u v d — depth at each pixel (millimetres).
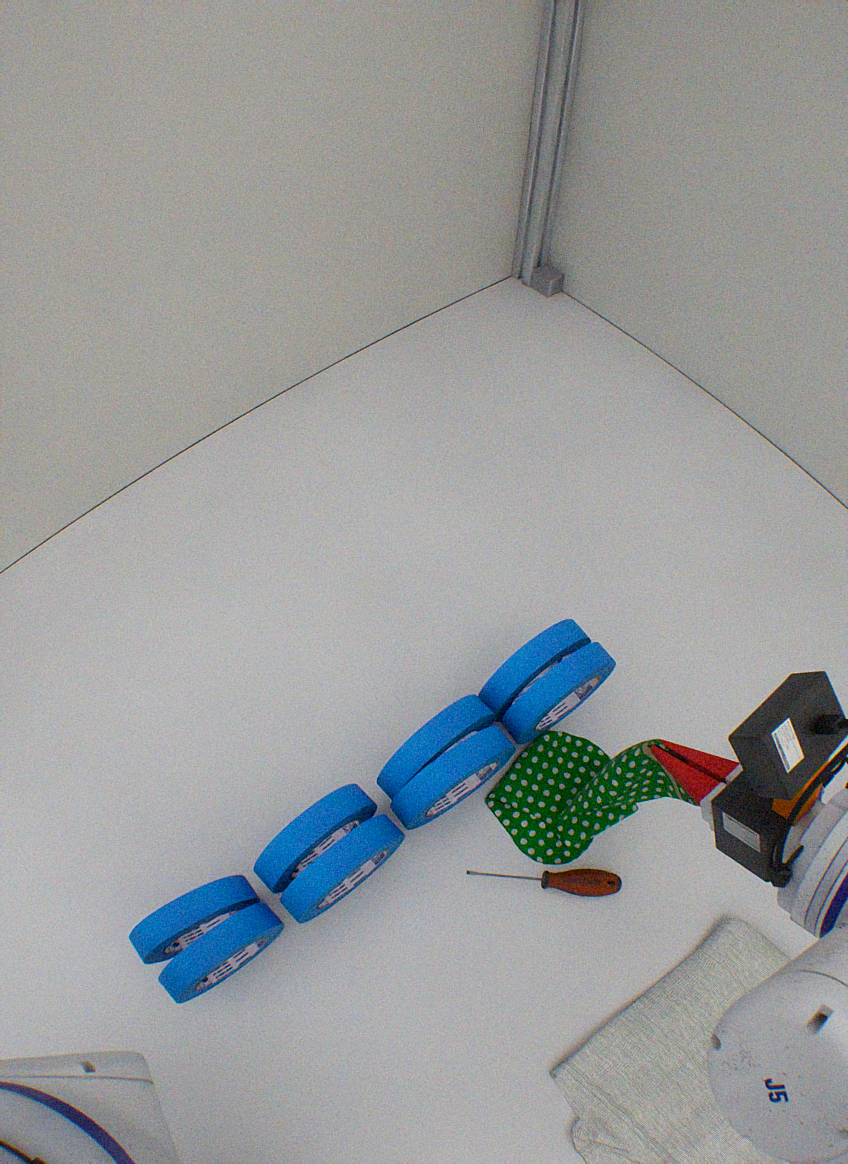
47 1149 221
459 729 578
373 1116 504
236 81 543
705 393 955
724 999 539
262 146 625
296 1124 497
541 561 802
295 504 840
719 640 751
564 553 808
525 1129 494
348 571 793
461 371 960
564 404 931
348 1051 537
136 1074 346
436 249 925
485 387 944
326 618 763
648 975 569
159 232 626
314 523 826
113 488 841
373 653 743
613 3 626
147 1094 344
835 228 626
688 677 728
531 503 844
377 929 599
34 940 573
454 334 1002
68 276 590
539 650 614
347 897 614
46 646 740
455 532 821
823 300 703
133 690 716
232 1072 521
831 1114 179
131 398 762
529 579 790
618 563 802
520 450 886
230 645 745
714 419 928
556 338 1004
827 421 806
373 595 778
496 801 661
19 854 618
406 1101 512
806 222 653
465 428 904
